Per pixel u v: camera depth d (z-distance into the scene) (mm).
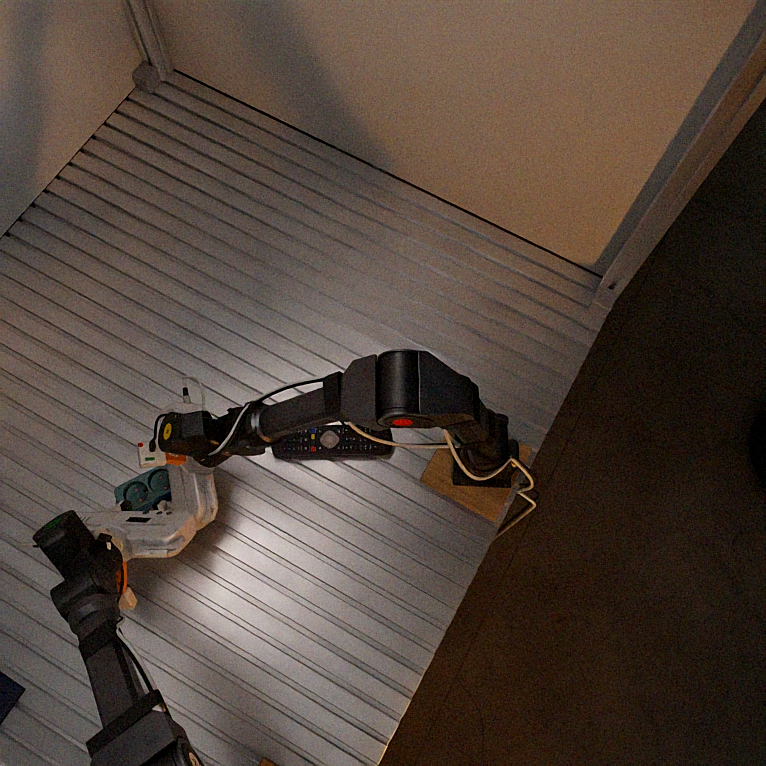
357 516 1188
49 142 1337
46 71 1248
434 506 1198
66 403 1238
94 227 1360
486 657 1962
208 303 1313
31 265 1328
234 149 1433
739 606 2032
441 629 1132
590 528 2094
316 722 1079
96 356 1270
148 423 1231
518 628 1991
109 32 1336
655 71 932
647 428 2206
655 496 2133
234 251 1353
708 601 2034
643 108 990
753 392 2259
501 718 1911
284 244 1361
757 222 2479
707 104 935
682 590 2042
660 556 2073
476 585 2028
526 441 1242
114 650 792
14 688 1079
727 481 2157
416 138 1291
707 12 832
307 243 1364
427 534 1183
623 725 1915
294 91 1355
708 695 1948
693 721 1924
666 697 1943
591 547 2075
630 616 2012
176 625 1120
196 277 1330
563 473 2148
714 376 2274
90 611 836
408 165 1372
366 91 1251
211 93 1478
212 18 1294
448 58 1092
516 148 1183
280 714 1081
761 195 2518
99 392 1247
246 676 1098
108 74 1388
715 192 2516
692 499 2134
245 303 1315
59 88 1294
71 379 1254
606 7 891
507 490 1194
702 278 2395
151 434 1237
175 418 1009
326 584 1159
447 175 1337
